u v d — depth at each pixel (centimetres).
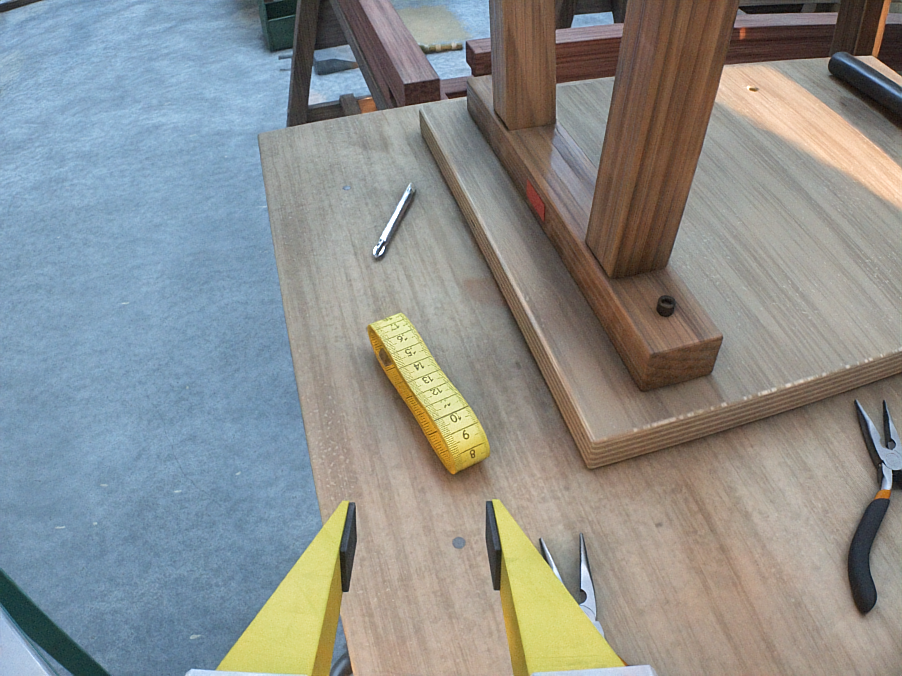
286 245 49.3
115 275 181.9
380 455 36.9
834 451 35.3
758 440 36.2
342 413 38.9
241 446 142.0
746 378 36.1
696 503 33.8
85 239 194.1
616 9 195.5
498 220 46.2
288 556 124.6
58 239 195.1
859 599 28.8
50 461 140.4
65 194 211.8
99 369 158.4
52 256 189.6
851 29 77.7
